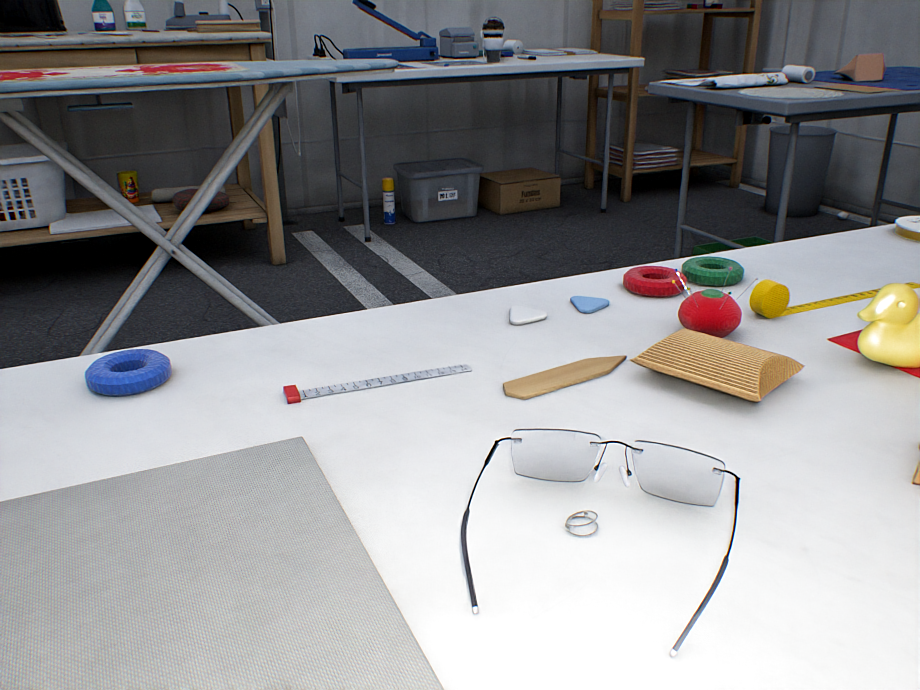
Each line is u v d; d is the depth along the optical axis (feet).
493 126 14.673
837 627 1.296
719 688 1.186
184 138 12.611
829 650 1.251
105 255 11.661
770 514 1.578
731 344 2.098
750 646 1.261
